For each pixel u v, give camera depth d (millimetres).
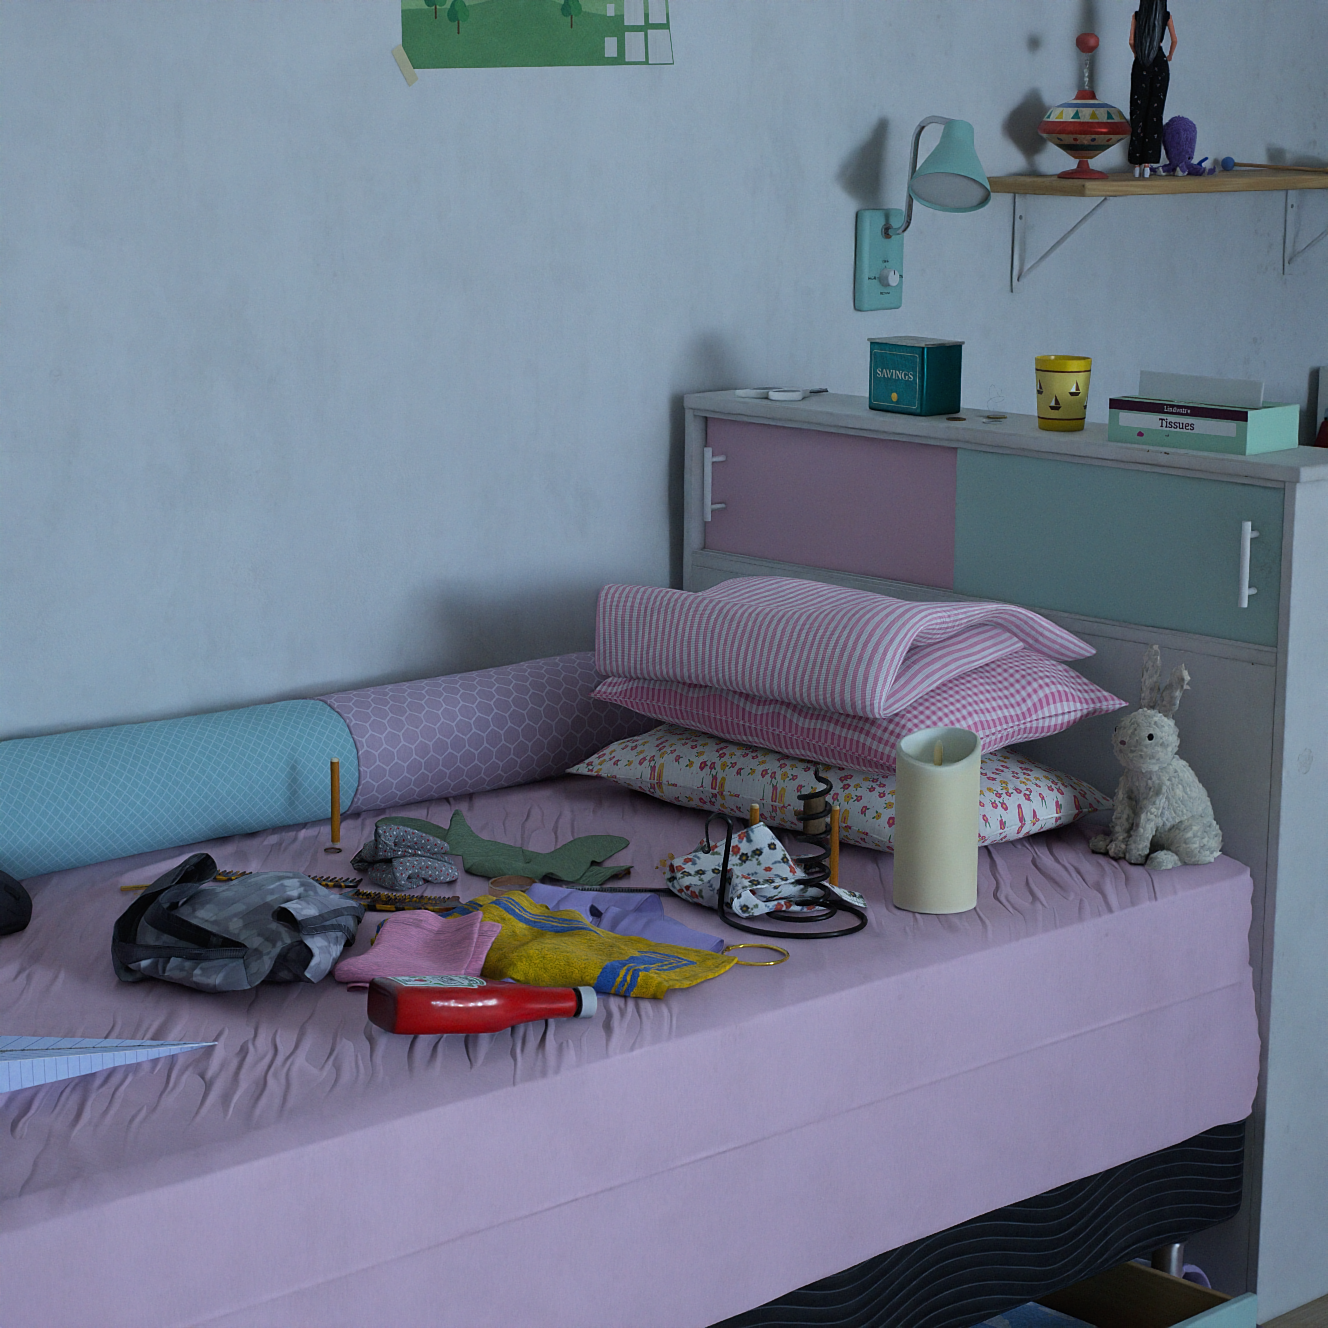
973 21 4410
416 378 3795
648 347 4059
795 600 3684
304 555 3714
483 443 3885
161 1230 2456
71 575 3488
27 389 3414
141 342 3509
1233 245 4914
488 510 3906
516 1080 2720
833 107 4236
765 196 4170
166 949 2911
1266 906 3501
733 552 4077
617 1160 2806
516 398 3912
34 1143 2520
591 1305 2810
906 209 4274
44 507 3451
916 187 4173
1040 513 3673
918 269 4404
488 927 3013
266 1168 2525
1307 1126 3601
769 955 3083
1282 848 3483
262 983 2970
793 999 2960
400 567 3820
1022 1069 3206
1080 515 3630
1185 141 4583
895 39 4303
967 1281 3204
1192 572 3523
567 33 3883
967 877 3237
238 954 2932
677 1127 2855
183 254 3532
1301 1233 3625
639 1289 2851
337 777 3468
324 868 3391
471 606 3909
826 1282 3047
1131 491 3571
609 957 2977
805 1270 3016
